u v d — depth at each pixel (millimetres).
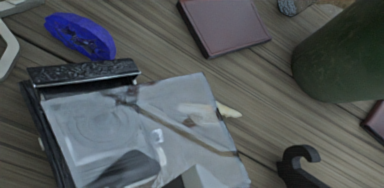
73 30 248
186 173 74
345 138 399
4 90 243
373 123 410
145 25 311
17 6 252
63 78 175
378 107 426
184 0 326
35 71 173
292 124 366
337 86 338
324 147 379
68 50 271
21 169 235
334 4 2326
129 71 194
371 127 406
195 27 323
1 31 242
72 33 254
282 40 395
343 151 391
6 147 235
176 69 314
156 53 308
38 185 237
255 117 344
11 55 240
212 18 336
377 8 273
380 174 407
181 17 333
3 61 237
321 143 378
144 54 302
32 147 241
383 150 423
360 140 409
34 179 237
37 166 239
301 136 367
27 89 222
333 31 321
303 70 365
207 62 334
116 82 243
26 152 239
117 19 299
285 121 362
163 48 313
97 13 292
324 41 331
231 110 314
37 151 242
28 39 261
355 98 350
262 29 366
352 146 400
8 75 244
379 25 269
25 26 262
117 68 192
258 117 346
